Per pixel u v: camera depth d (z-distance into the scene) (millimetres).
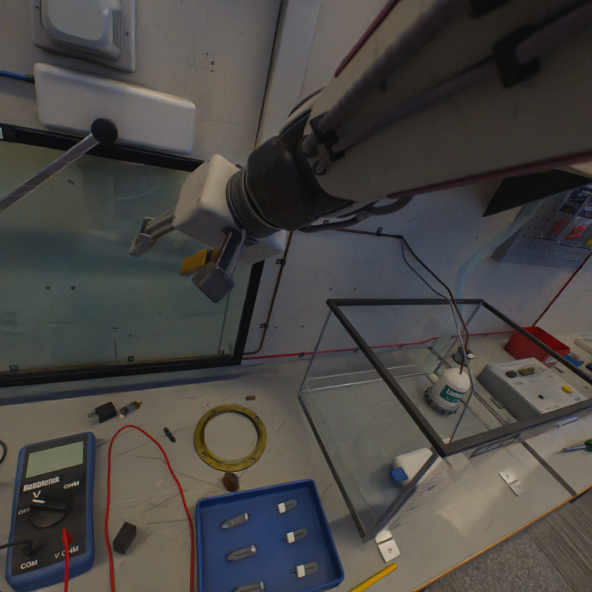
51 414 499
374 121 112
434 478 363
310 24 372
